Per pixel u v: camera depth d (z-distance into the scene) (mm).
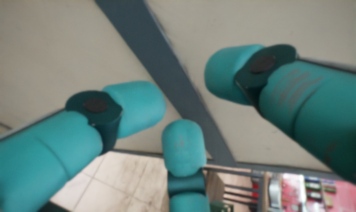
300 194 4471
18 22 183
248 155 261
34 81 286
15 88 337
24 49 219
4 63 267
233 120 203
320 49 113
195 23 124
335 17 98
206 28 125
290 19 104
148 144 357
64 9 150
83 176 1033
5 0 164
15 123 604
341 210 3989
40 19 169
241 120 198
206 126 224
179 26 130
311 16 100
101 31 157
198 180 76
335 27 101
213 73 63
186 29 130
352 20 97
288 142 204
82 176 1028
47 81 271
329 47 110
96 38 166
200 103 190
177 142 78
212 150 276
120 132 59
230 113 194
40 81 279
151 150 382
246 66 52
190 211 71
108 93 61
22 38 202
